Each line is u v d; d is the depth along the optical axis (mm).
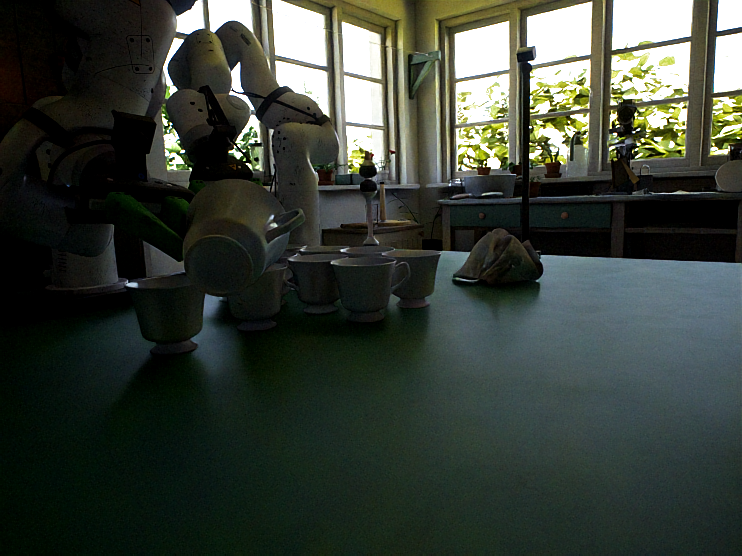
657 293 842
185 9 749
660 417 394
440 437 375
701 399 425
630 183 2672
